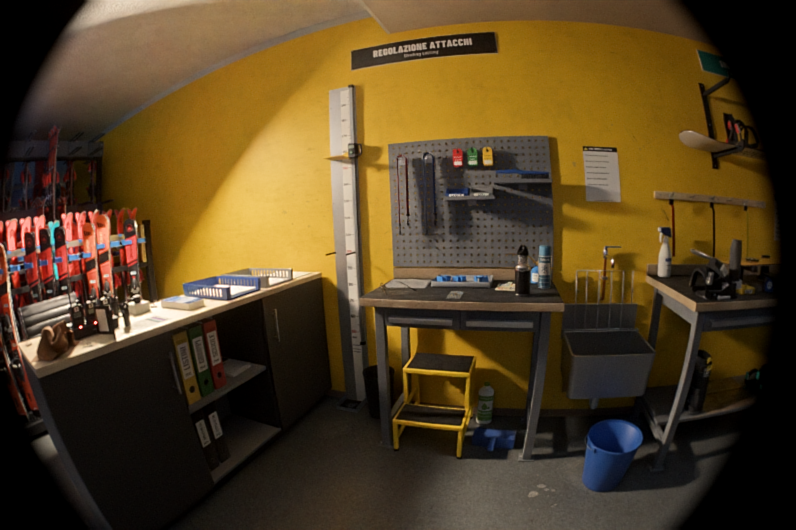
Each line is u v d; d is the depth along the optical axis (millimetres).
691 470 985
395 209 2020
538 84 1645
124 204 3051
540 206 1742
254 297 1631
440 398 2103
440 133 1882
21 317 1073
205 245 2613
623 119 1501
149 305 1304
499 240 1859
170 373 1124
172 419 1098
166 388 1095
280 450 1713
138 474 879
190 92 2507
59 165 3625
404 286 1827
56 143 2004
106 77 1940
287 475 1499
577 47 1514
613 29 1398
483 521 1136
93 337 914
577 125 1610
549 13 1454
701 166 1345
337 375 2336
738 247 925
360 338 2222
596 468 1134
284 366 1843
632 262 1603
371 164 2046
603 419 1700
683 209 1438
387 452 1713
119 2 1114
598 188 1623
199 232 2622
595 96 1539
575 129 1618
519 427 1817
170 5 1370
